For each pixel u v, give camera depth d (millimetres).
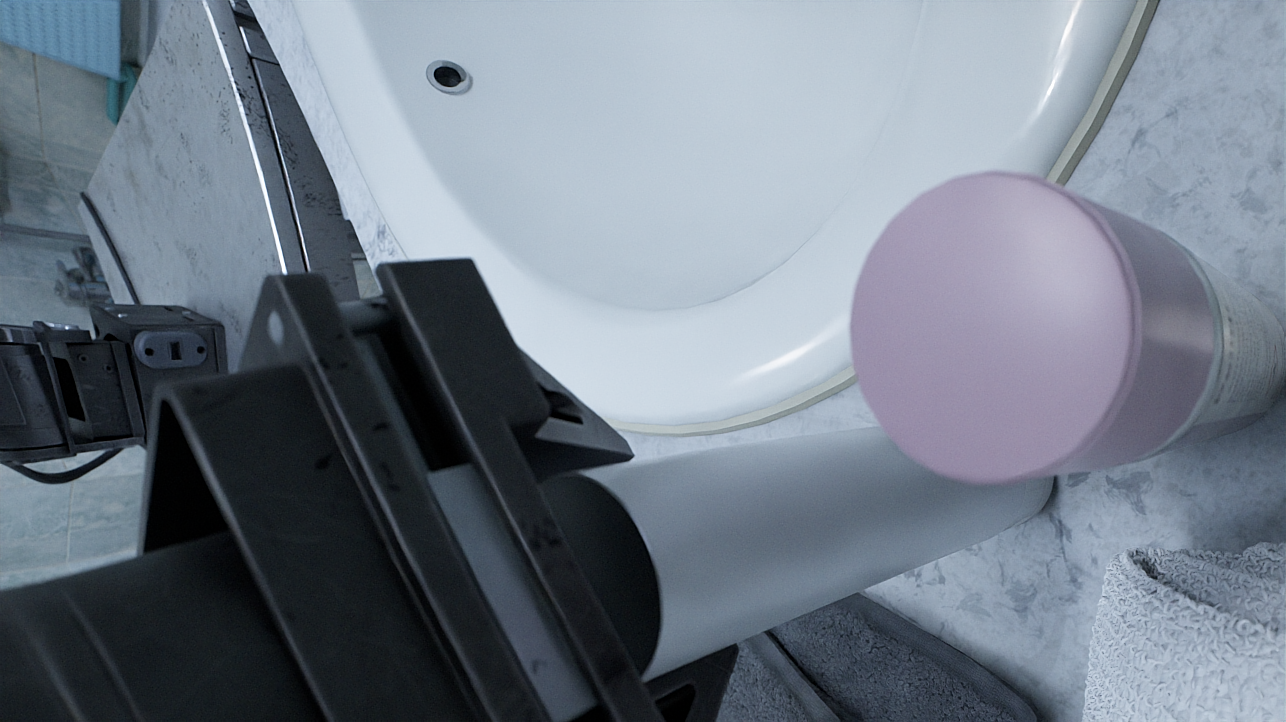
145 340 518
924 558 221
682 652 151
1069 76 220
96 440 532
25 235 1339
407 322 113
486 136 411
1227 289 146
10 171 1354
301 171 493
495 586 114
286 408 100
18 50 1240
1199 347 120
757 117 413
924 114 247
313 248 505
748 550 154
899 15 343
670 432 363
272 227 482
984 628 315
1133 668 197
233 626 92
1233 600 182
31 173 1375
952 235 102
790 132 402
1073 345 99
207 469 91
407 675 103
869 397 117
